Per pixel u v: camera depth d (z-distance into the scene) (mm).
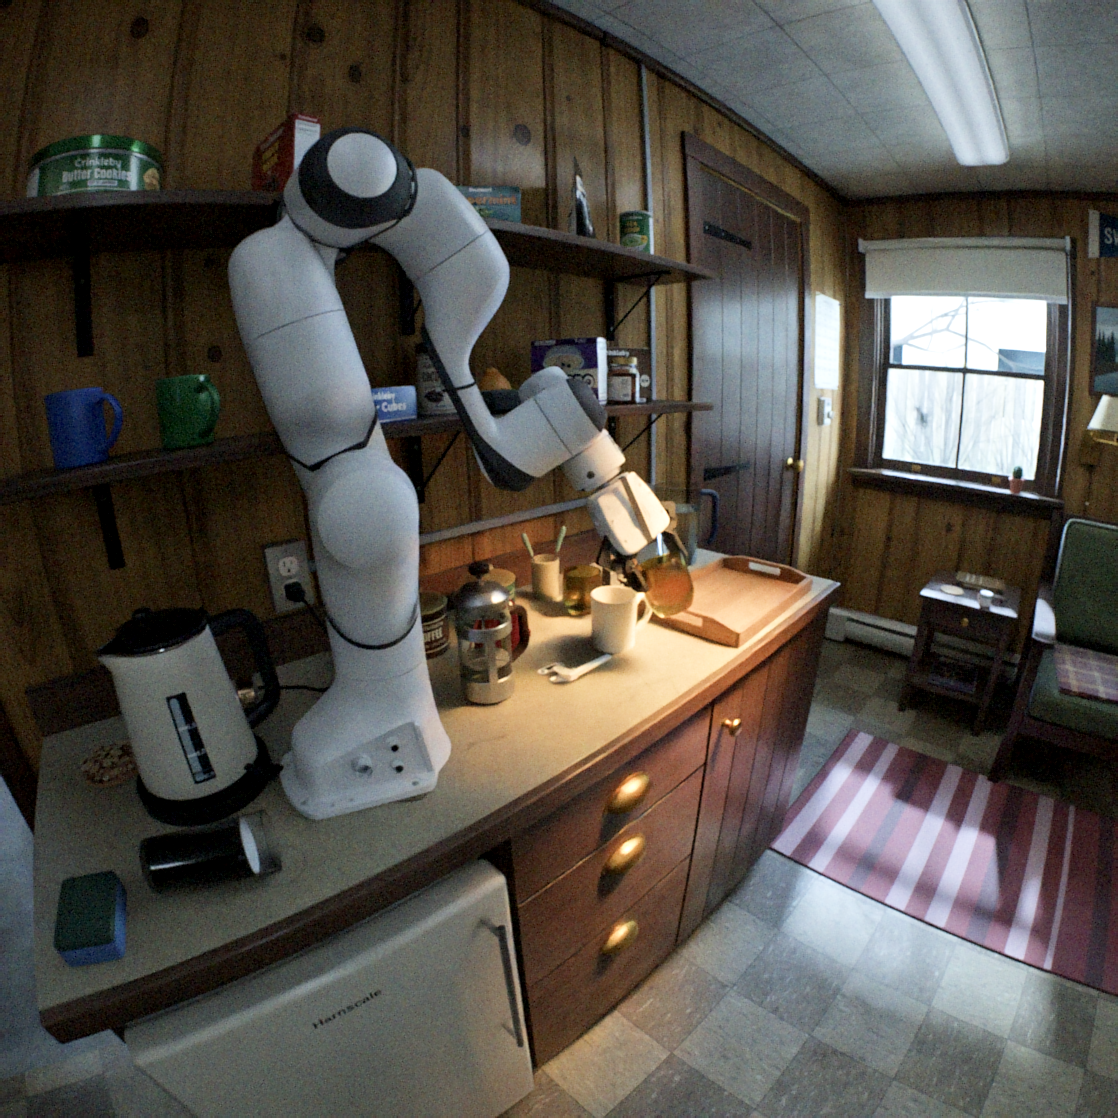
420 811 568
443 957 544
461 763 654
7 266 488
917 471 2362
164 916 383
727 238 1588
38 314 540
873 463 2512
